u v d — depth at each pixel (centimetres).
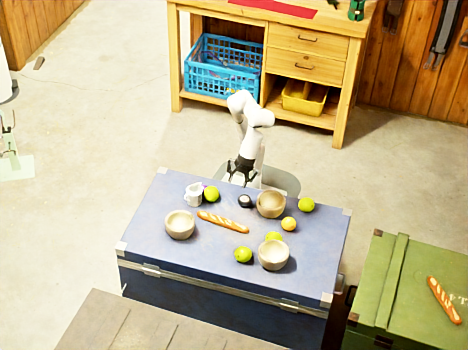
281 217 298.4
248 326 293.7
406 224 381.7
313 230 293.4
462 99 434.7
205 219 294.8
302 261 280.7
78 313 261.3
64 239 366.3
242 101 293.3
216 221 292.5
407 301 279.7
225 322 296.8
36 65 481.1
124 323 258.6
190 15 455.9
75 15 534.4
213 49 454.5
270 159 418.1
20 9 462.9
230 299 284.0
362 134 438.2
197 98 435.4
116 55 495.6
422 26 409.8
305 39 377.6
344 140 433.3
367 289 283.6
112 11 540.6
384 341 273.5
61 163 409.9
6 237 366.1
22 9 465.9
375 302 278.8
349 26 367.2
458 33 405.6
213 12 389.0
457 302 280.0
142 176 403.7
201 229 291.9
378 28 419.8
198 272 277.7
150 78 476.1
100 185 397.2
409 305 278.3
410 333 268.4
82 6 544.4
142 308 263.8
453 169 416.3
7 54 468.5
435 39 406.9
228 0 383.6
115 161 412.6
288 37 384.2
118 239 367.4
